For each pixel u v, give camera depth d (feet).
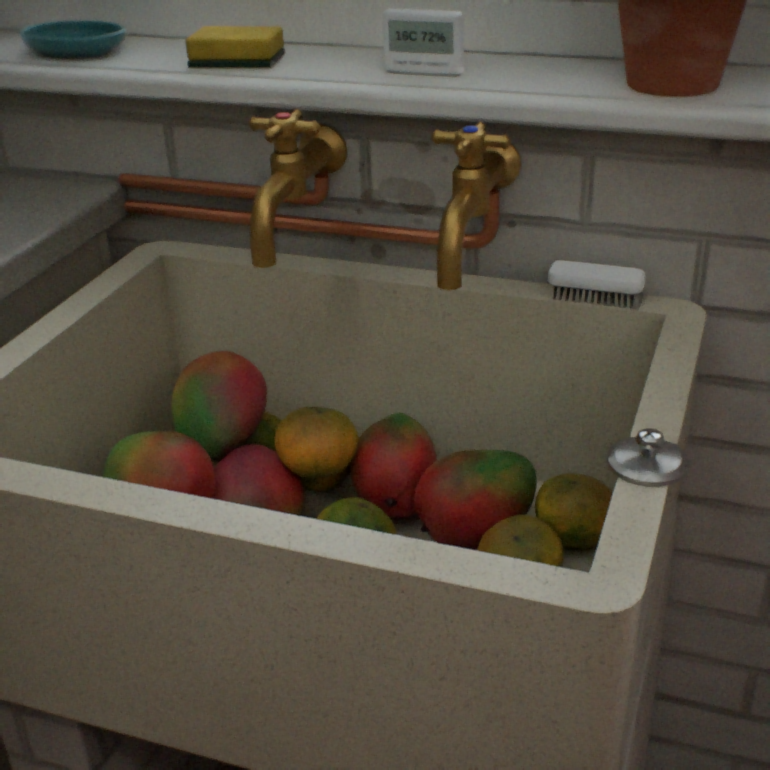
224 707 2.785
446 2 3.649
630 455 2.608
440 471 3.306
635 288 3.297
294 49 3.843
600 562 2.313
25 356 3.214
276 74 3.555
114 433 3.700
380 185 3.597
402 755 2.637
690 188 3.247
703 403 3.590
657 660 4.031
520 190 3.436
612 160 3.286
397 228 3.601
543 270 3.548
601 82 3.325
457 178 3.125
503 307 3.475
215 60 3.654
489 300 3.481
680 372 2.988
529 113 3.200
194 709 2.835
